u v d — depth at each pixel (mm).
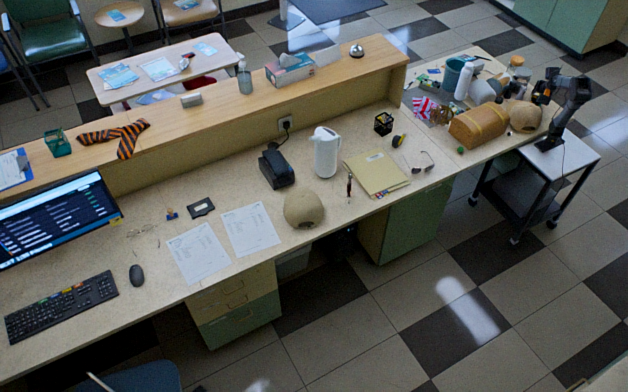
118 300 1882
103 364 2443
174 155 2233
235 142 2382
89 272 1963
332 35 4555
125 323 1818
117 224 2029
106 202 1910
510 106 2698
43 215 1772
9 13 3667
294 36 4533
